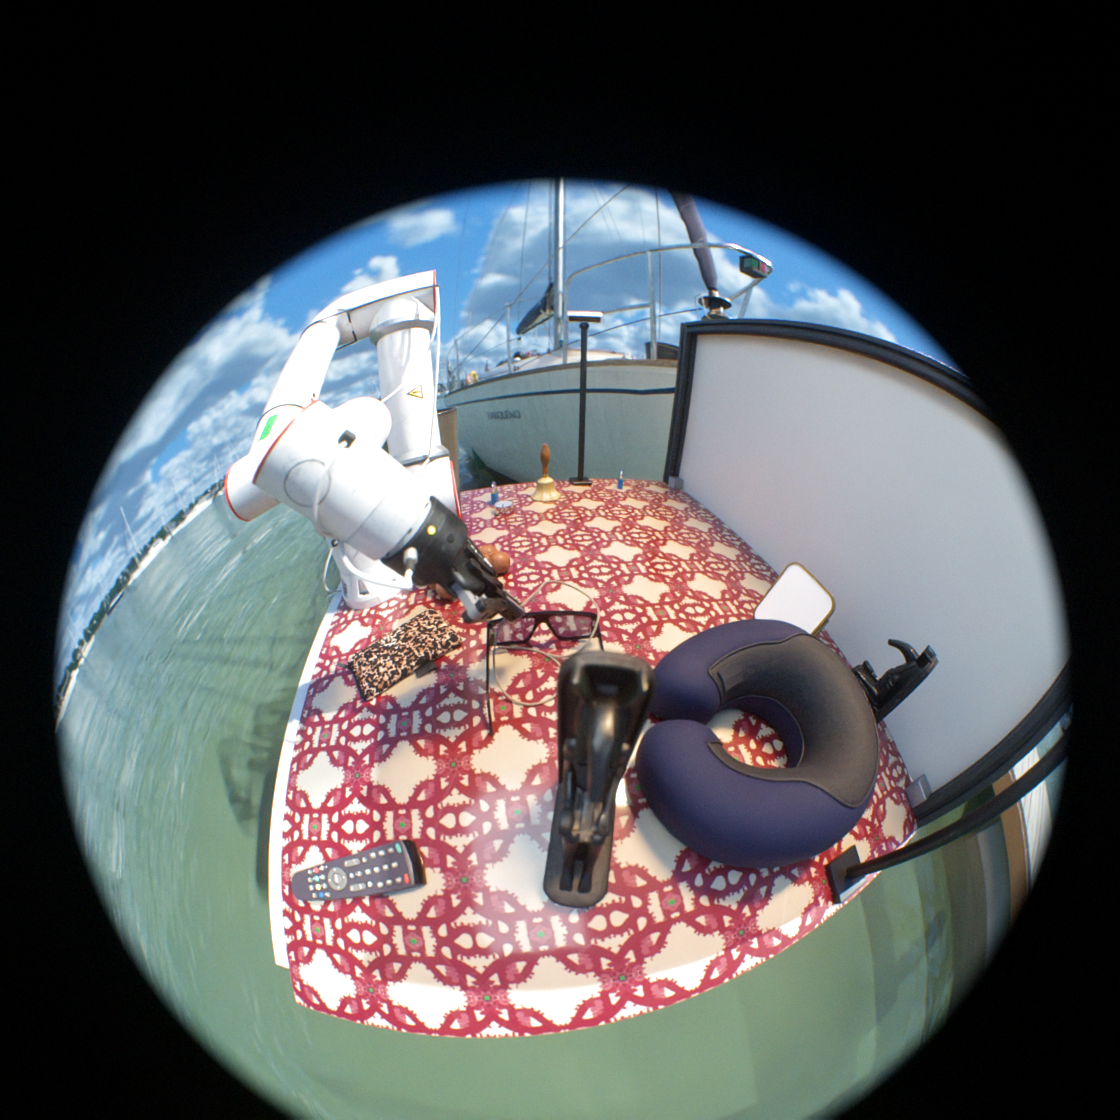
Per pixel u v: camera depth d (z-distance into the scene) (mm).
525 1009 199
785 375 323
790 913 238
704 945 233
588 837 231
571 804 239
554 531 673
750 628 339
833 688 279
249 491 166
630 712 216
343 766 347
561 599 526
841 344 137
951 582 192
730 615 515
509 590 542
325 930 221
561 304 1651
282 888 238
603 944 243
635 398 981
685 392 649
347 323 166
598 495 819
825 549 454
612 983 217
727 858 245
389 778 342
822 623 382
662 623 495
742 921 243
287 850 269
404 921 246
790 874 266
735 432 568
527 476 2176
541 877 286
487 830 313
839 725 259
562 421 1363
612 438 1261
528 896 273
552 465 1779
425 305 199
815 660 297
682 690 331
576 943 244
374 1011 172
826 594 370
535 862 295
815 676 296
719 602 535
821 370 235
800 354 249
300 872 243
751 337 323
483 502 796
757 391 424
